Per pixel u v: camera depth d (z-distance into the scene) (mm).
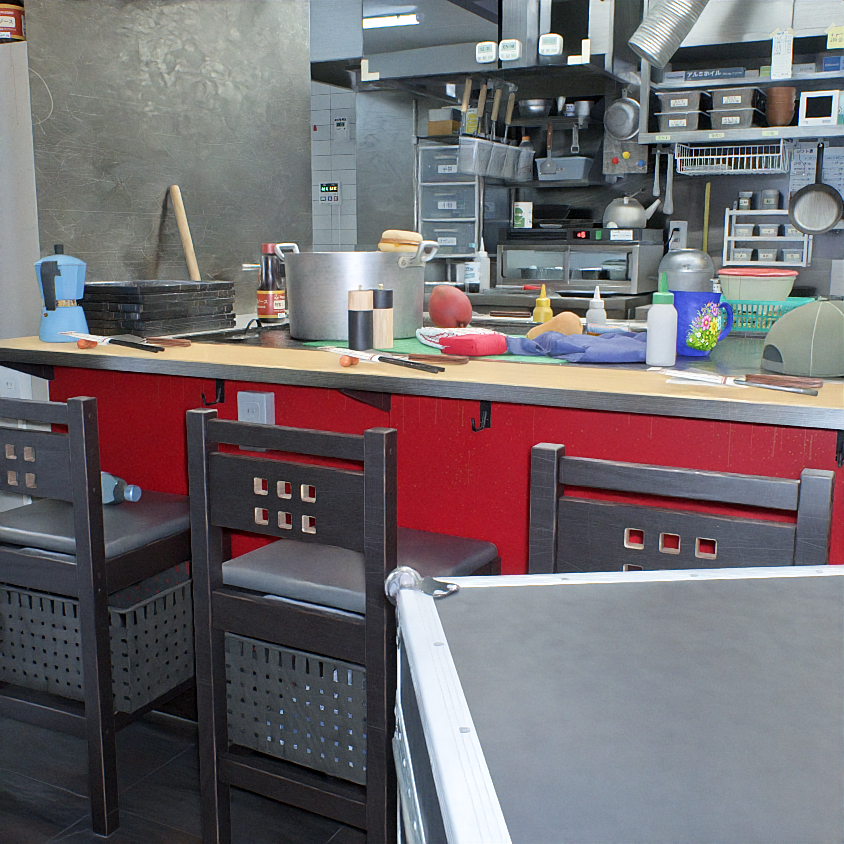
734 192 4292
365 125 5053
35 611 1903
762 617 915
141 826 1883
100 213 2433
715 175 4317
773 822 593
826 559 1183
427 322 2752
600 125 4510
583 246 4183
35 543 1861
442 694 755
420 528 1930
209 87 2743
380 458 1433
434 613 918
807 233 3881
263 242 3016
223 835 1726
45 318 2132
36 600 1899
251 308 2991
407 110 4934
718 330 1945
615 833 582
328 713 1616
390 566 1471
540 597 965
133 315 2216
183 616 1958
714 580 1015
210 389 2113
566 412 1757
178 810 1936
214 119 2773
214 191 2798
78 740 2205
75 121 2340
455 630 883
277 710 1671
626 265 4075
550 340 1985
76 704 2375
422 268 2279
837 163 4091
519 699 751
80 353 1968
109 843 1830
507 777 642
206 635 1654
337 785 2027
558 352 1893
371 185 5089
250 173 2933
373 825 1541
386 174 5041
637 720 718
